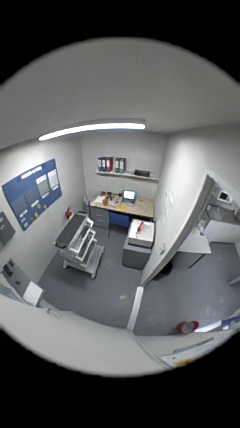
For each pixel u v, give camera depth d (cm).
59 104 22.8
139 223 170.2
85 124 72.6
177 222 75.3
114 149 217.3
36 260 142.9
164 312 112.2
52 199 177.6
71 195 239.4
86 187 296.9
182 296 132.2
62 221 220.4
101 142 213.3
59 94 15.0
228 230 184.7
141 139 190.8
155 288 155.1
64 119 49.9
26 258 119.5
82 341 23.0
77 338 24.9
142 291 151.9
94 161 245.1
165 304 125.5
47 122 44.4
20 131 36.8
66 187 215.1
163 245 93.3
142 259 163.7
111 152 222.9
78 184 259.0
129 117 61.0
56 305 109.4
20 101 7.9
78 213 166.3
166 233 99.3
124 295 146.2
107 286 159.3
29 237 130.4
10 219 93.0
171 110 30.6
